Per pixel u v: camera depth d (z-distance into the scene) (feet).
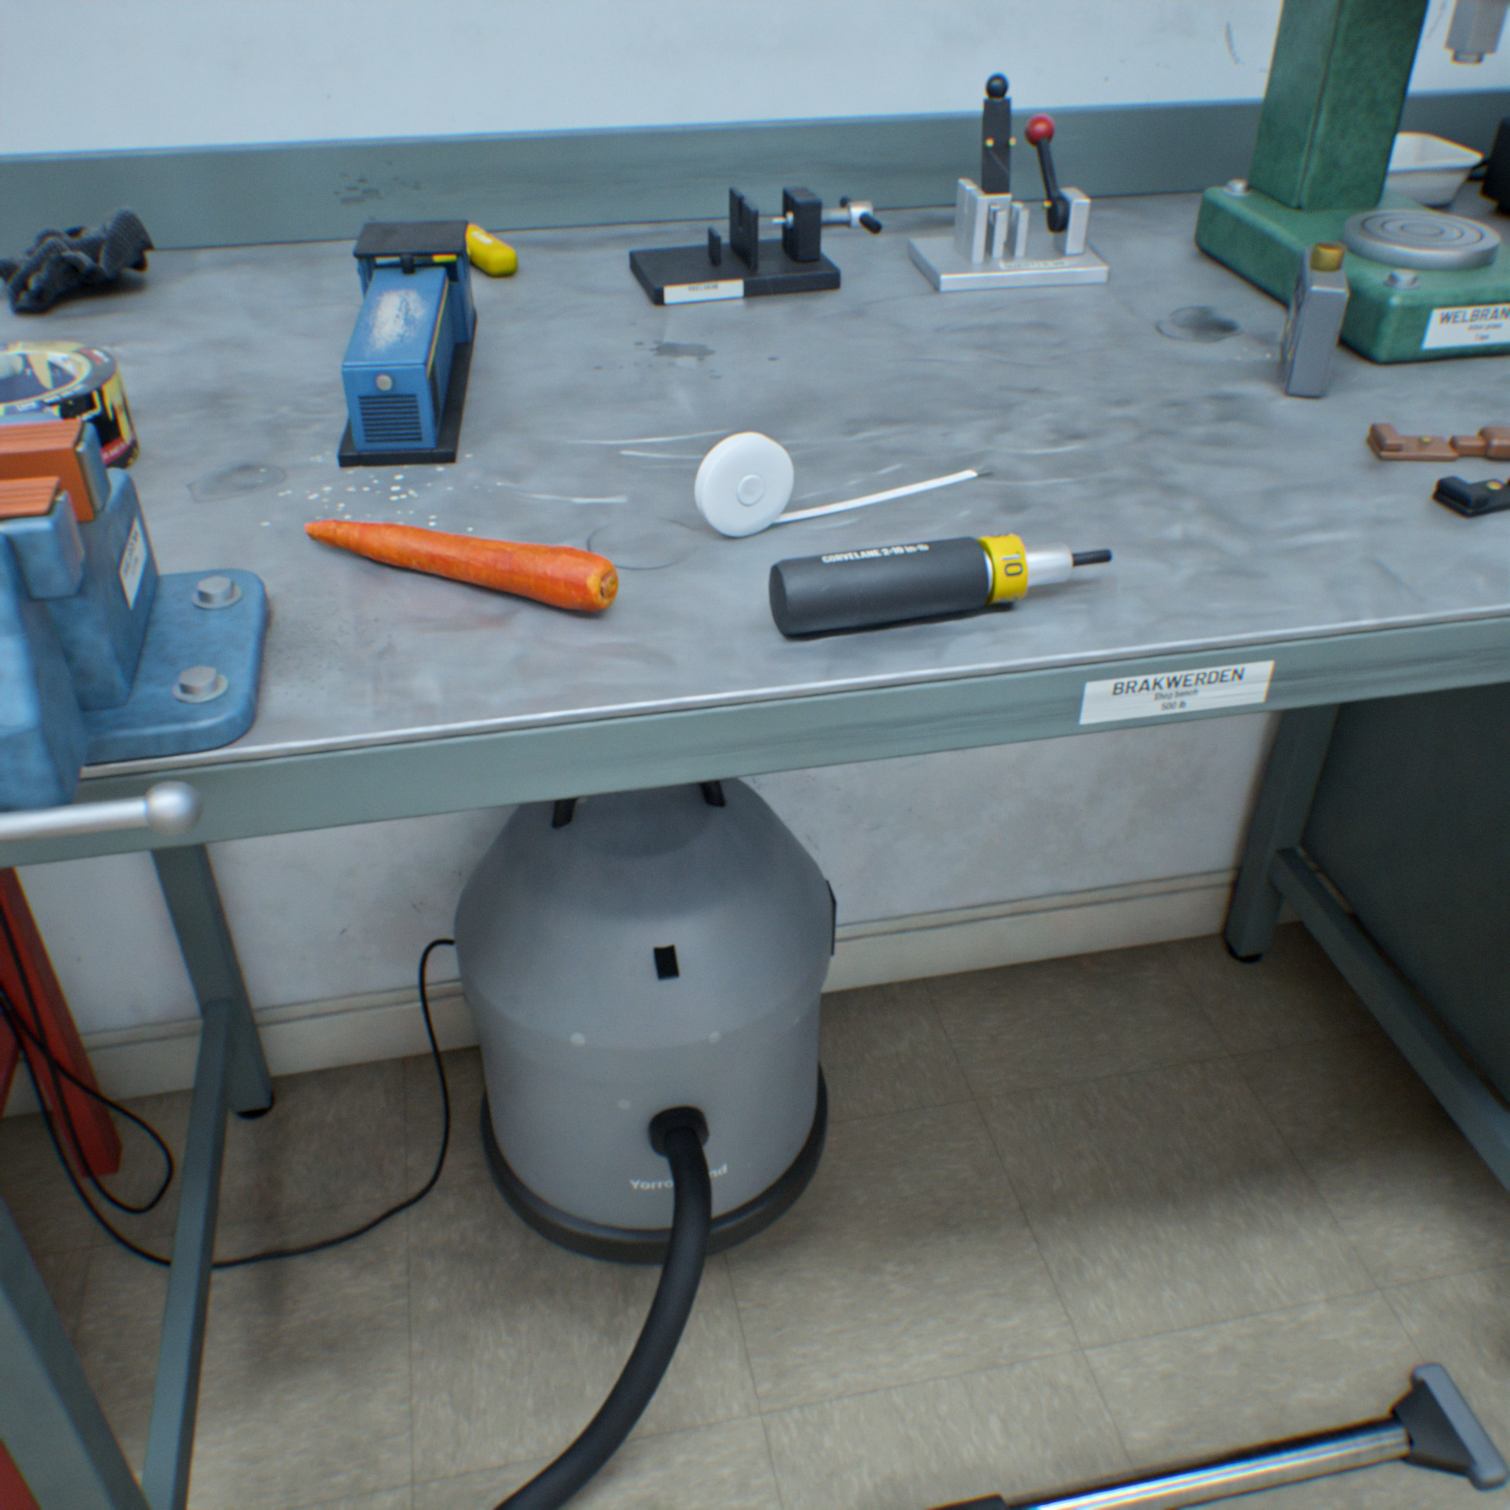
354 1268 4.618
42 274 3.148
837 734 2.047
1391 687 2.220
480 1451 4.135
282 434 2.668
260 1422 4.202
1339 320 2.729
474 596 2.184
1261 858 5.463
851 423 2.720
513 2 3.473
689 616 2.138
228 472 2.534
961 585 2.082
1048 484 2.508
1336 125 3.258
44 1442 2.754
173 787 1.501
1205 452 2.619
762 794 5.041
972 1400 4.266
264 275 3.416
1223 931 5.902
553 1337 4.425
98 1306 4.505
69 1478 2.836
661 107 3.678
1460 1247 4.698
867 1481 4.069
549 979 3.926
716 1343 4.411
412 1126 5.082
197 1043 5.096
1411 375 2.928
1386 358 2.952
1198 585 2.220
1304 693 2.189
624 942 3.870
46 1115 4.641
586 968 3.889
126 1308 4.500
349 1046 5.256
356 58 3.471
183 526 2.366
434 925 5.072
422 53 3.495
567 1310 4.500
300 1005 5.128
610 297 3.298
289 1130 5.066
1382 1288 4.574
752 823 4.164
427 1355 4.375
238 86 3.453
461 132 3.614
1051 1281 4.590
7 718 1.491
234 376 2.899
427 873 4.933
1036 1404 4.256
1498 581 2.234
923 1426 4.200
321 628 2.106
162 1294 4.540
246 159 3.488
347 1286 4.566
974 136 3.820
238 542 2.322
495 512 2.412
